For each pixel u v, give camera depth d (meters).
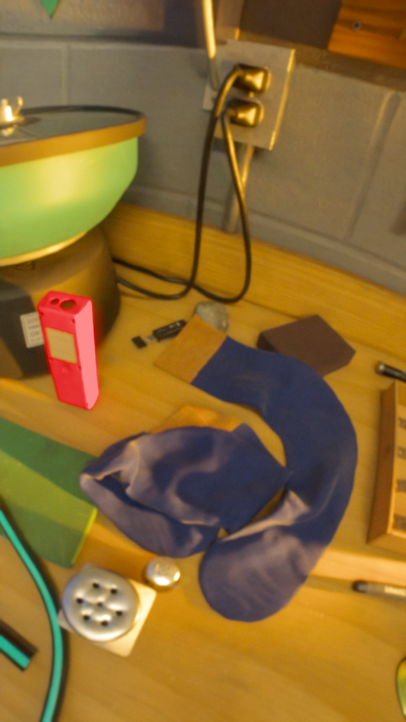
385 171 0.310
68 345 0.261
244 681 0.173
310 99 0.290
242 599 0.214
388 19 0.211
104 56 0.321
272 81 0.258
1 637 0.164
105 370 0.359
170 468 0.276
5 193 0.186
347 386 0.387
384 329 0.416
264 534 0.250
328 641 0.193
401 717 0.168
